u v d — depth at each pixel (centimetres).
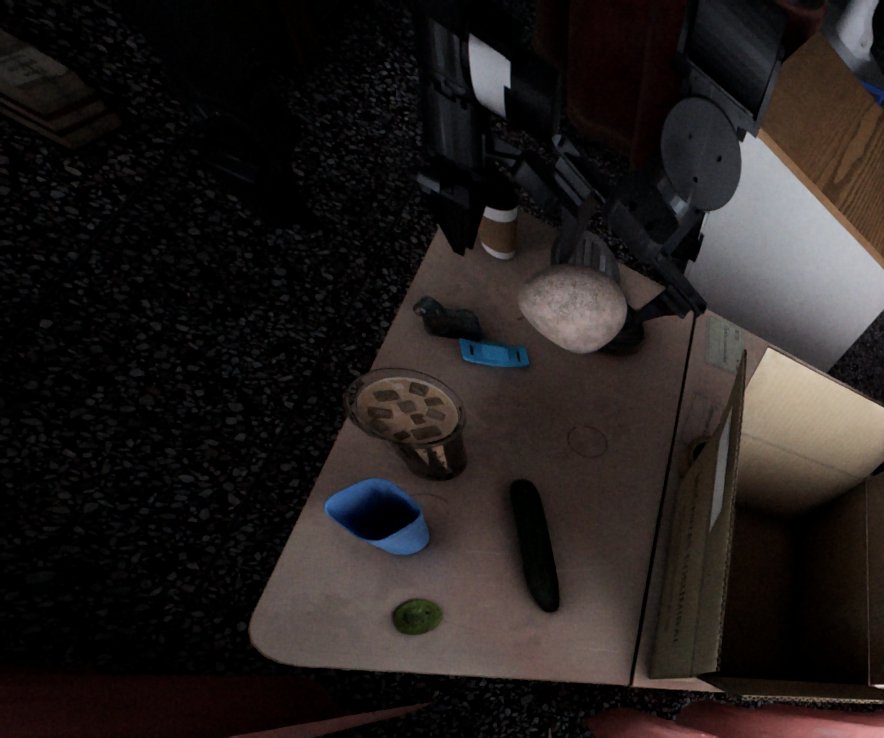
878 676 54.2
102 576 81.0
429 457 47.2
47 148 90.4
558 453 62.1
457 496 54.0
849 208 117.1
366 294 115.2
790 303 140.8
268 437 98.0
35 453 80.3
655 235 32.9
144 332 91.5
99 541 81.8
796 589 78.0
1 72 82.4
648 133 155.4
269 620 42.9
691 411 76.3
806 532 78.9
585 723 108.6
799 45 149.5
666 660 53.4
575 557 59.8
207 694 59.6
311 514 46.4
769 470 63.2
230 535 91.1
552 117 40.6
